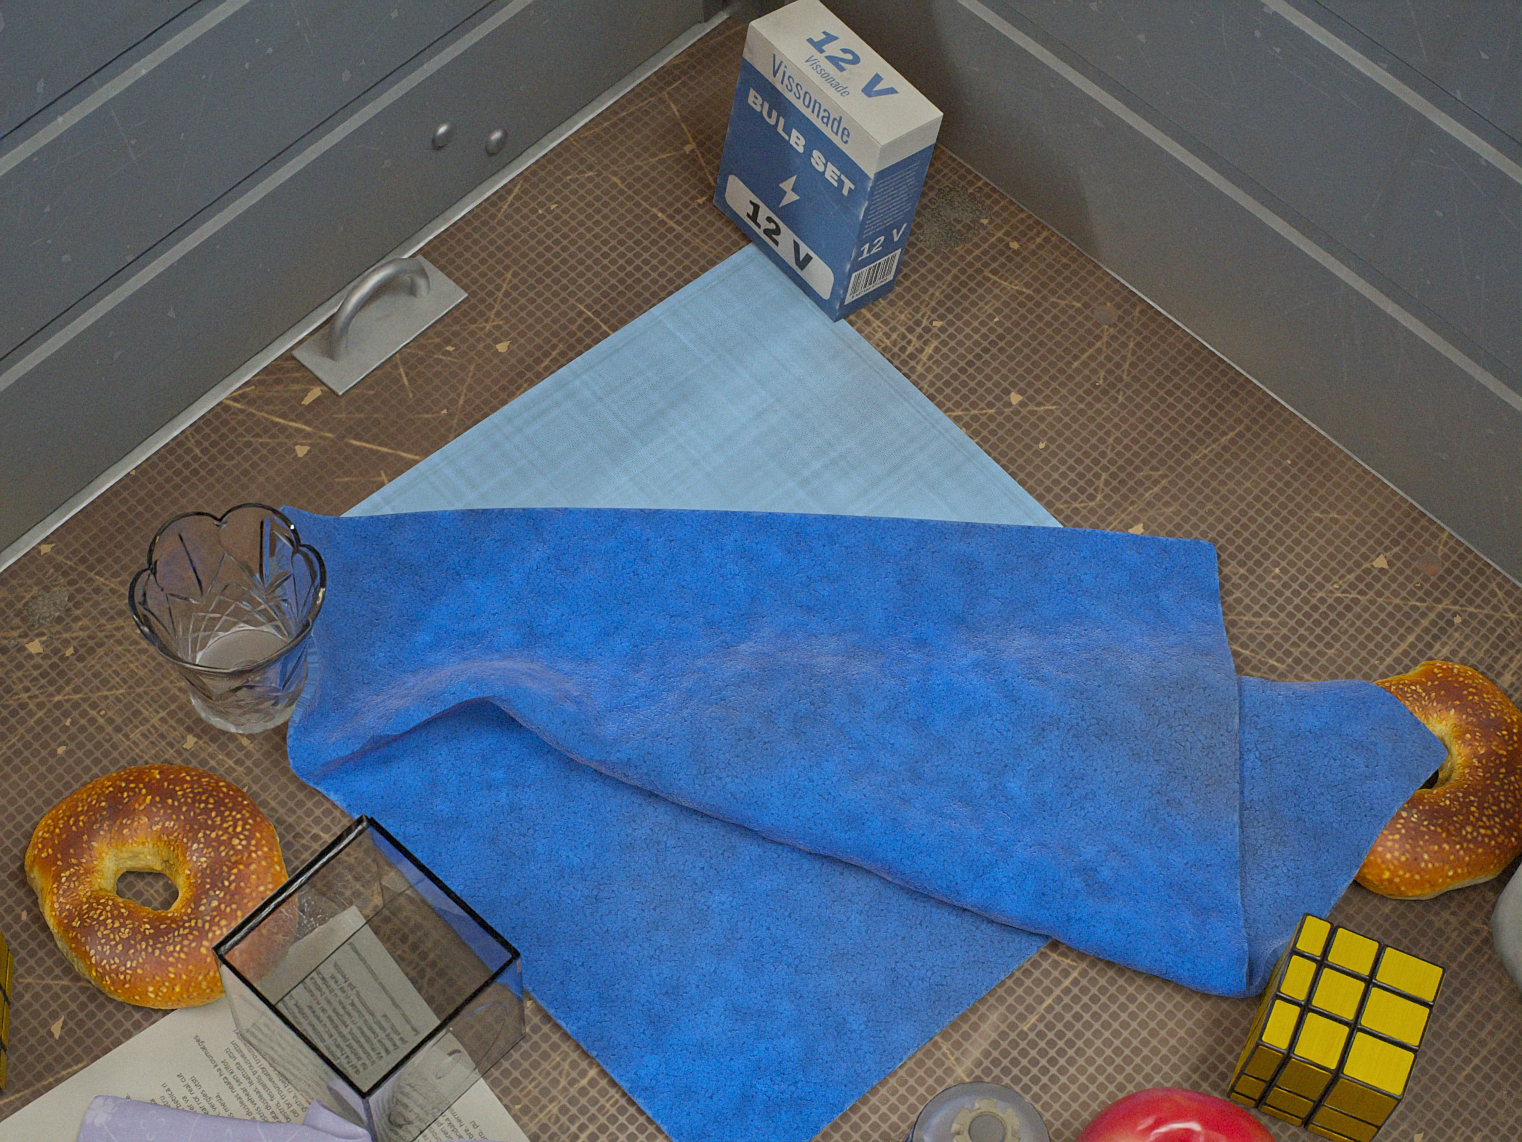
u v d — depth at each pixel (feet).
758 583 3.667
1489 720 3.531
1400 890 3.437
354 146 3.702
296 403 3.825
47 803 3.491
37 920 3.406
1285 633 3.684
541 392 3.832
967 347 3.912
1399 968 3.230
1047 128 3.879
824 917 3.419
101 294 3.489
